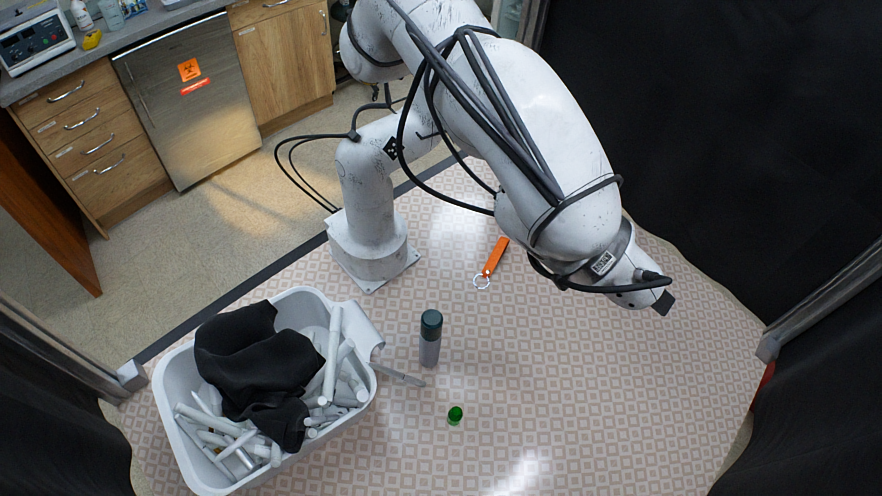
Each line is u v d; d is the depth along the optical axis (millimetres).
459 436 575
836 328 519
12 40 964
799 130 494
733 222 674
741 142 593
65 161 1337
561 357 661
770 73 488
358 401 491
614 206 256
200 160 1867
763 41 465
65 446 366
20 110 1077
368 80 382
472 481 535
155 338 1445
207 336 525
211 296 1588
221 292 1604
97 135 1396
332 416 529
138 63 1330
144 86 1412
